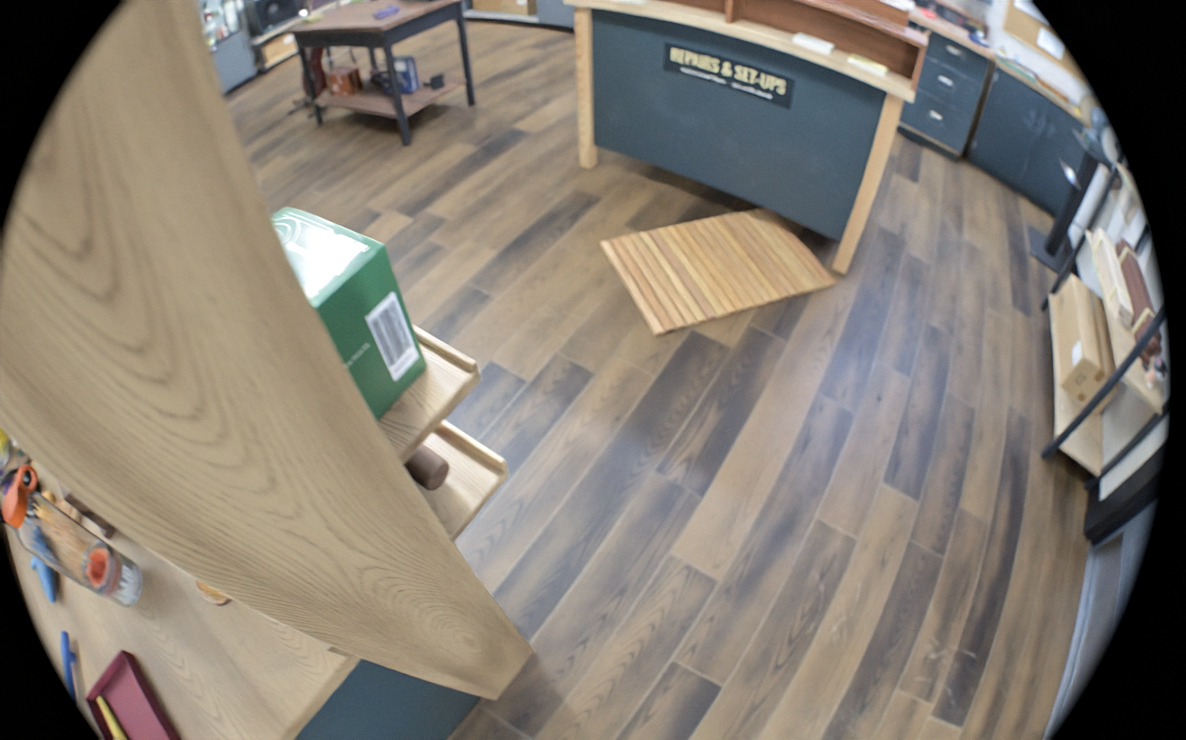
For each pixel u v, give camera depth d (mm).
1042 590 1171
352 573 407
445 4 2259
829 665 1177
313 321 269
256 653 470
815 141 1701
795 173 1856
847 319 1864
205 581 258
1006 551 1283
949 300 1930
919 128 2661
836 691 1130
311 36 2369
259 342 241
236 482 261
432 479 688
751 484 1507
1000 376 1690
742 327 1847
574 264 2046
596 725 1136
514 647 1044
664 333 1838
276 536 308
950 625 1181
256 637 481
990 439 1532
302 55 2551
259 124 3185
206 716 412
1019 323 1857
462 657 773
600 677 1212
